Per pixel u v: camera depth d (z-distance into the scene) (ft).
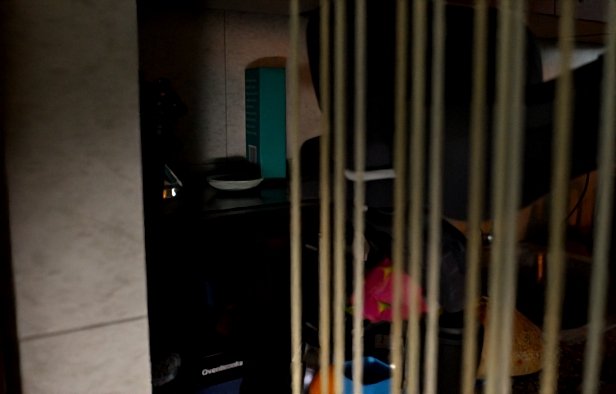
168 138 3.675
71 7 1.074
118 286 1.173
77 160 1.107
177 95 3.679
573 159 1.138
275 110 3.512
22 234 1.066
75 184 1.109
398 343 0.685
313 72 1.497
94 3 1.095
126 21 1.131
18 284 1.070
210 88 3.796
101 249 1.148
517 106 0.552
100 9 1.102
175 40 3.638
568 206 6.067
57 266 1.105
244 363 2.795
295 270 0.820
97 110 1.118
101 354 1.167
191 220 2.580
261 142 3.498
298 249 0.818
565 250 5.314
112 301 1.169
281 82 3.508
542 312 5.226
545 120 1.100
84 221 1.125
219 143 3.868
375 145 1.552
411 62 1.446
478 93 0.556
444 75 1.260
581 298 4.967
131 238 1.179
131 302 1.191
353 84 1.433
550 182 1.178
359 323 0.794
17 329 1.075
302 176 1.727
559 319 5.126
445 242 1.628
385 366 2.372
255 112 3.547
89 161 1.120
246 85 3.693
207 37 3.750
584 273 4.948
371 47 1.381
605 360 3.088
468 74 1.229
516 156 0.558
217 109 3.837
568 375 2.930
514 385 2.838
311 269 2.953
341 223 0.722
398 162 0.660
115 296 1.172
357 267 0.785
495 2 3.606
